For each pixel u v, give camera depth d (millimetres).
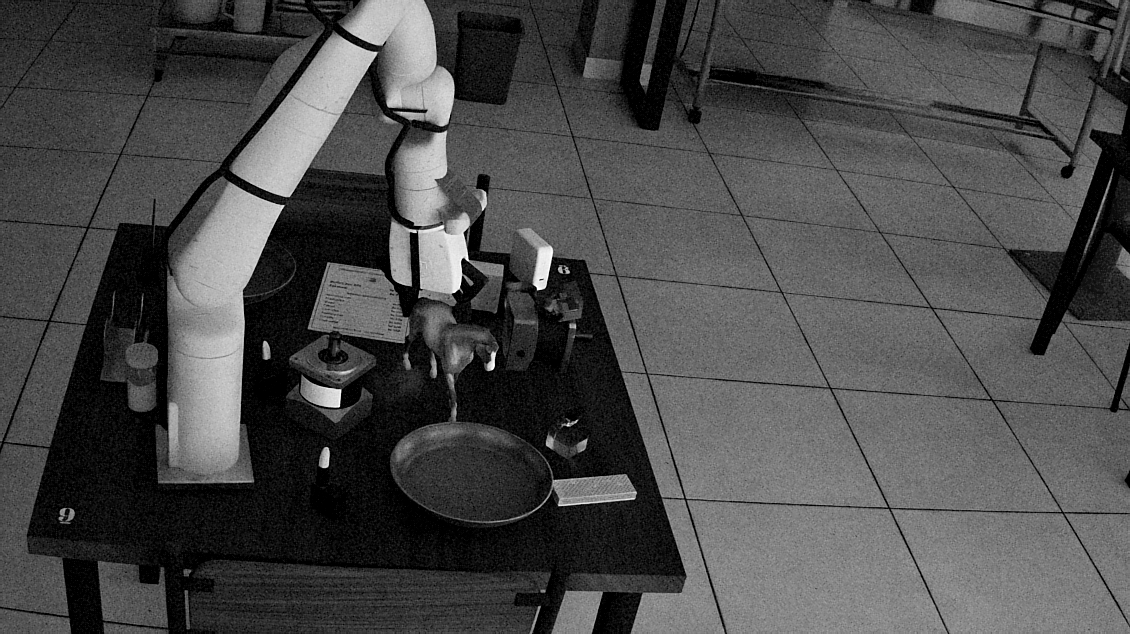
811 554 2840
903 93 5958
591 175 4428
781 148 4988
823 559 2830
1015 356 3838
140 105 4330
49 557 2383
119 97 4364
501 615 1435
